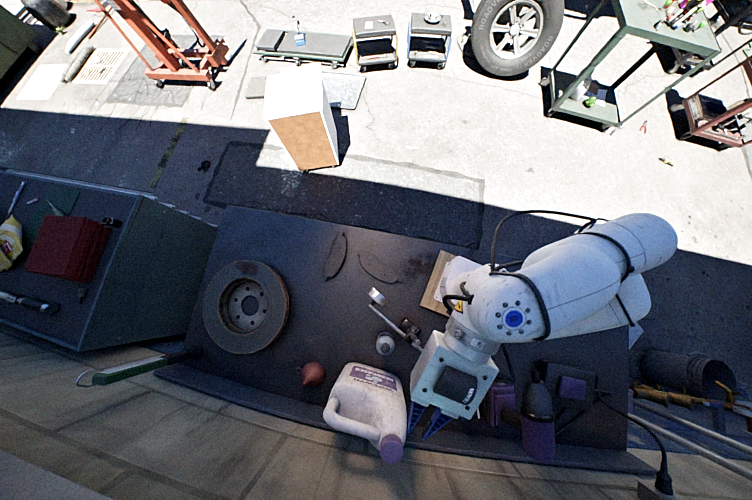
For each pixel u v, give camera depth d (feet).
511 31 5.533
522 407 1.485
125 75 6.961
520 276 0.712
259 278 2.213
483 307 0.746
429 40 6.614
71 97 6.778
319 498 1.128
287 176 5.847
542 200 5.709
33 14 7.095
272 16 7.538
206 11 7.740
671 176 5.953
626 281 0.967
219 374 2.138
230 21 7.528
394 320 2.284
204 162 5.962
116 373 1.356
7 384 1.231
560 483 1.504
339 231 2.493
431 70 6.759
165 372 1.892
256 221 2.522
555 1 4.667
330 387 2.129
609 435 1.984
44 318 1.745
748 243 5.449
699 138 6.328
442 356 0.914
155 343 2.549
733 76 7.119
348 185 5.772
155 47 5.339
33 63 7.319
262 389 2.113
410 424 1.026
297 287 2.355
